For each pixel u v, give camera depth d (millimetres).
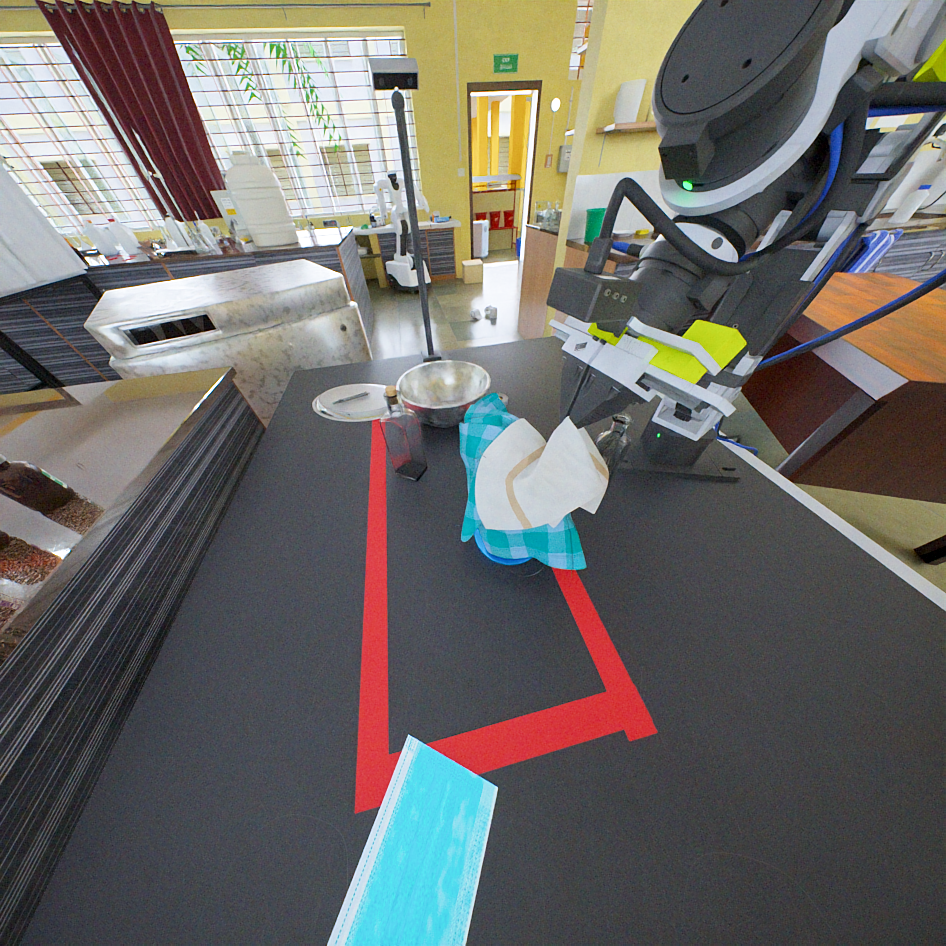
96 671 351
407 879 228
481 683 317
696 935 207
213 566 434
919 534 1237
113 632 375
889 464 919
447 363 704
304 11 3347
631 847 235
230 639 361
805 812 243
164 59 3359
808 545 411
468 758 276
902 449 879
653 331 204
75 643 336
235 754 286
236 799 265
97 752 339
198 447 562
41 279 1682
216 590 407
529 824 246
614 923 212
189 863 241
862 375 863
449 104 4031
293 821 254
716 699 297
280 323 947
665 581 385
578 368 263
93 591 361
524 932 211
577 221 1847
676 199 175
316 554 440
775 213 182
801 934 205
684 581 384
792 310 345
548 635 347
